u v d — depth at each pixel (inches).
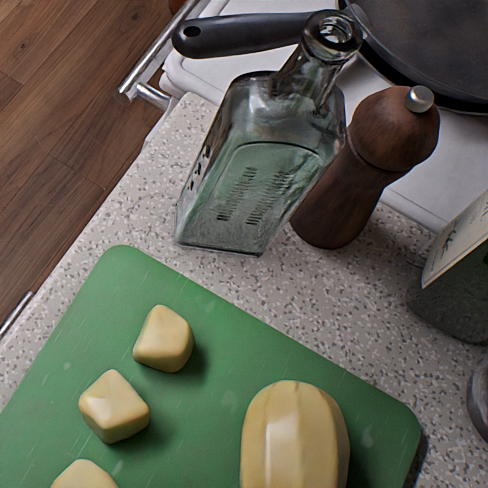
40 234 63.16
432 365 22.98
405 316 23.62
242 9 28.69
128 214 24.57
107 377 21.03
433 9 28.49
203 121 26.33
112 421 20.17
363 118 20.31
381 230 24.89
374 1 28.48
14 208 64.06
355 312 23.58
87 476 19.58
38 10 73.51
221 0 28.66
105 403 20.49
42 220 63.74
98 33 72.74
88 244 24.02
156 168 25.39
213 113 26.50
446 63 27.40
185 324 21.62
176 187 25.12
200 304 22.92
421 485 21.42
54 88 69.65
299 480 19.09
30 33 72.23
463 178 26.01
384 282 24.08
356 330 23.32
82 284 23.03
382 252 24.54
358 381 22.18
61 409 21.30
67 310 22.59
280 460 19.39
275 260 24.18
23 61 70.76
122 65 71.26
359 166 21.00
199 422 21.38
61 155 66.60
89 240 24.09
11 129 67.45
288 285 23.83
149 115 69.00
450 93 25.92
